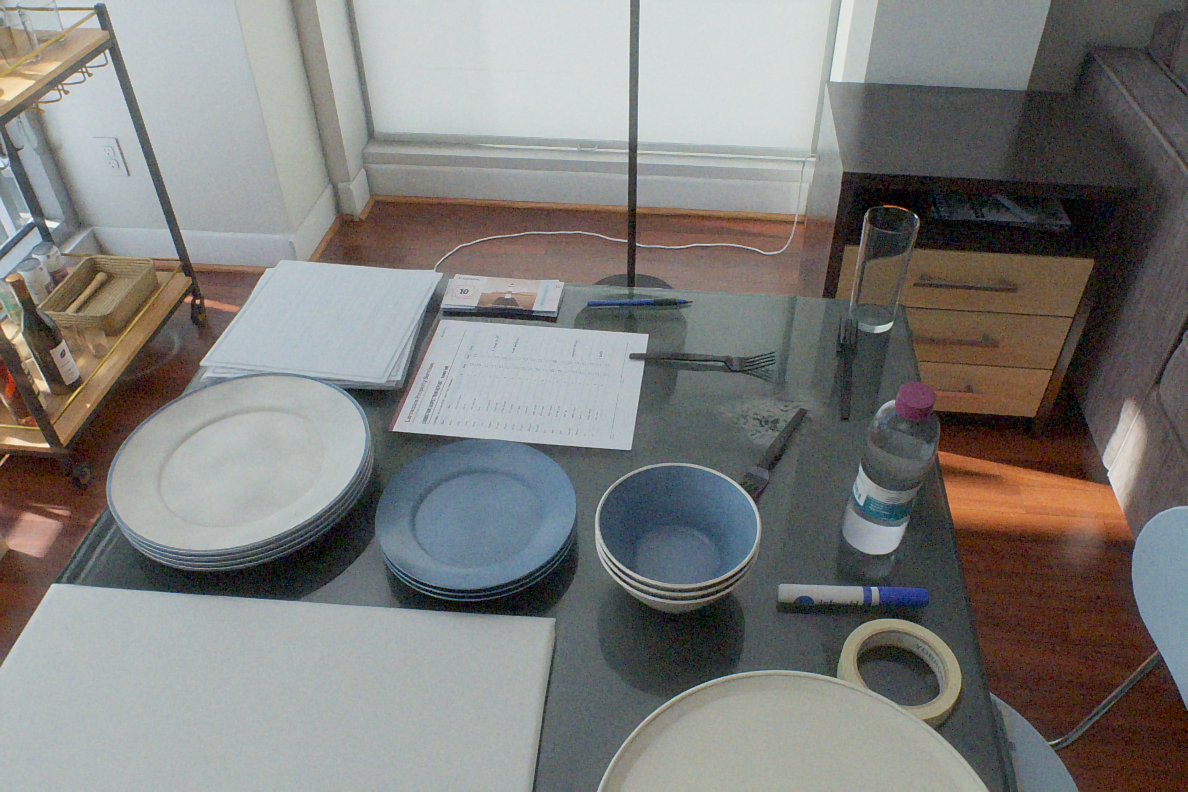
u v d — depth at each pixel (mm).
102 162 2567
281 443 1012
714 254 2778
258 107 2412
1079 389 2149
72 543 1954
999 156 1829
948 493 2036
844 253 1907
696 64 2730
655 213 2959
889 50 2086
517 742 767
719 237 2850
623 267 2730
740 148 2874
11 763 753
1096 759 1562
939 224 1922
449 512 943
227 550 875
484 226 2916
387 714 787
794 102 2769
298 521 907
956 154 1836
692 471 900
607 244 2826
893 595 865
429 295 1238
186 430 1022
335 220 2928
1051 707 1639
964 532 1951
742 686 691
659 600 807
